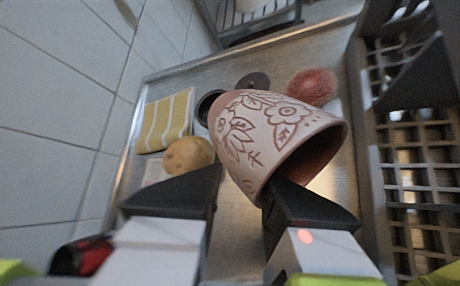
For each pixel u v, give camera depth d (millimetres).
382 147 163
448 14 73
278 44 261
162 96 347
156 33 431
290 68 241
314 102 183
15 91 210
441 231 132
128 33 356
